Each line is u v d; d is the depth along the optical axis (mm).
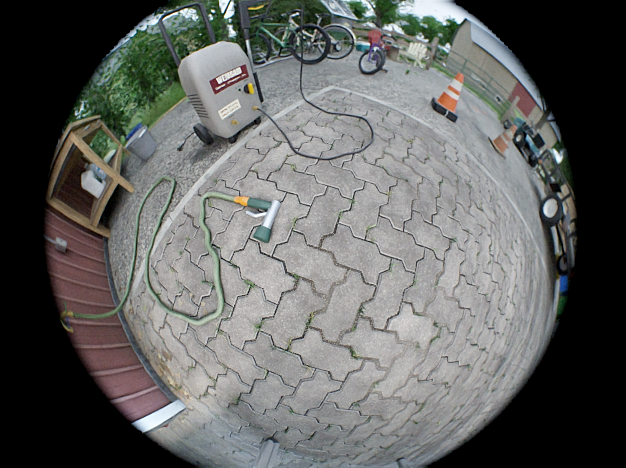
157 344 338
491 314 320
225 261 490
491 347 242
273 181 599
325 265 472
